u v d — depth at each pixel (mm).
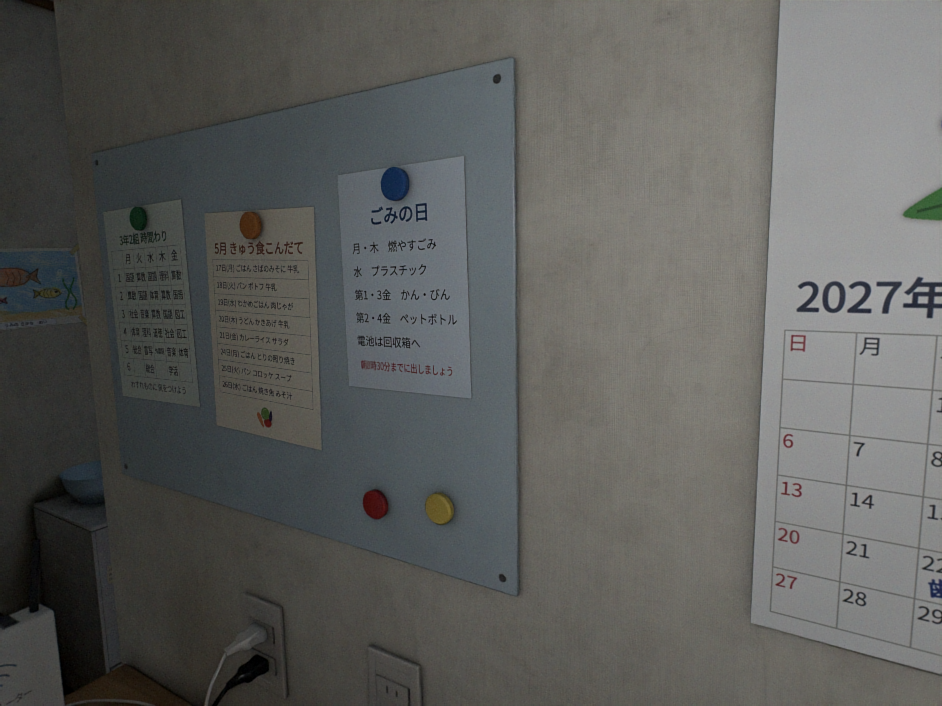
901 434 392
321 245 657
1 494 2179
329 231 648
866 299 393
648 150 467
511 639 593
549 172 512
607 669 540
